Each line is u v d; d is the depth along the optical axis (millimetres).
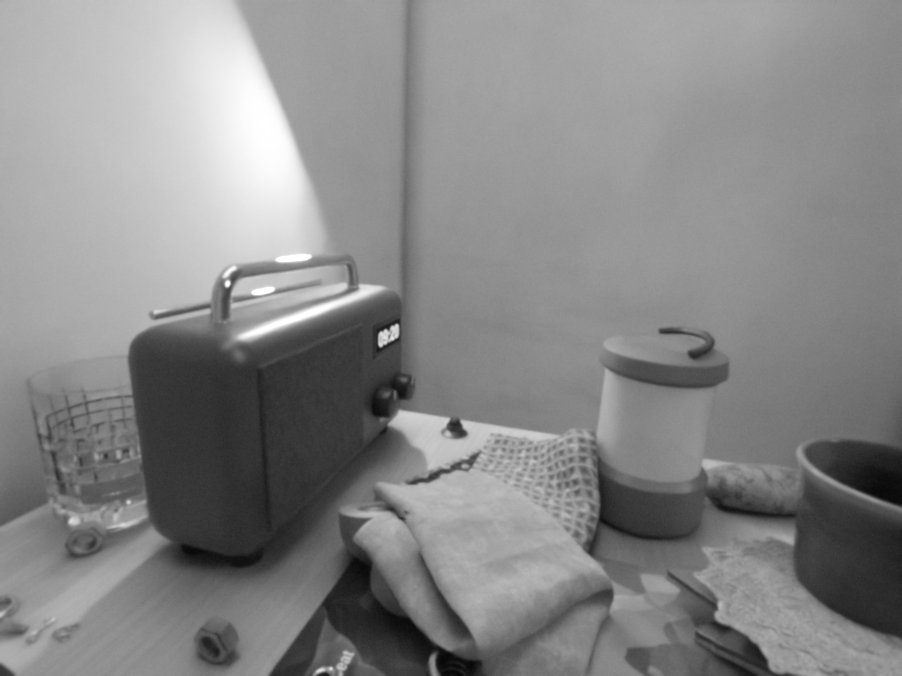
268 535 297
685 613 281
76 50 368
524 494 356
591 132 896
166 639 251
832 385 876
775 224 844
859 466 272
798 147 809
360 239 850
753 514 384
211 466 270
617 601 288
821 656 213
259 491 283
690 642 261
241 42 529
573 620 253
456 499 314
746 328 896
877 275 818
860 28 751
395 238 999
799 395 896
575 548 283
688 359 318
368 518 286
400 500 289
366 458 449
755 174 836
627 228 916
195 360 258
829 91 780
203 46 481
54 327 375
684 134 853
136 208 430
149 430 277
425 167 1003
